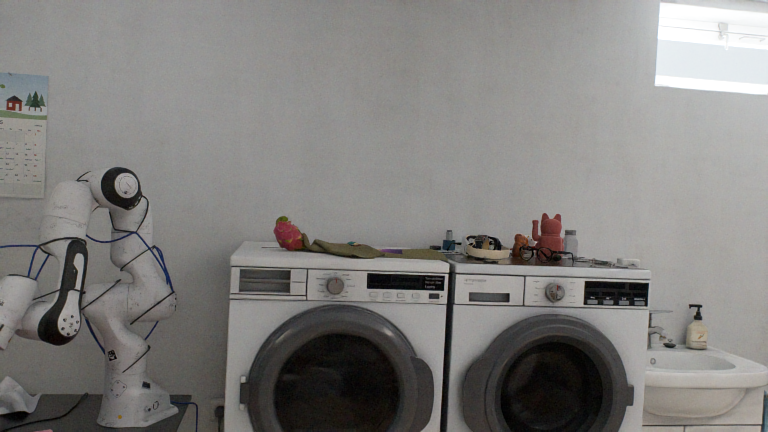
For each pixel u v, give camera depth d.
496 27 2.450
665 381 2.105
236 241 2.327
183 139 2.288
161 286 1.819
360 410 2.059
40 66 2.208
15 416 1.809
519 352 1.810
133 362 1.784
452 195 2.445
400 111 2.404
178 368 2.311
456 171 2.444
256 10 2.312
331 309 1.739
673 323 2.602
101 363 2.270
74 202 1.660
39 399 1.964
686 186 2.591
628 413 1.899
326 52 2.355
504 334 1.808
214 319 2.324
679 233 2.593
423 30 2.407
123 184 1.706
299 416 1.975
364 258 1.822
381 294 1.769
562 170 2.509
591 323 1.872
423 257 1.931
